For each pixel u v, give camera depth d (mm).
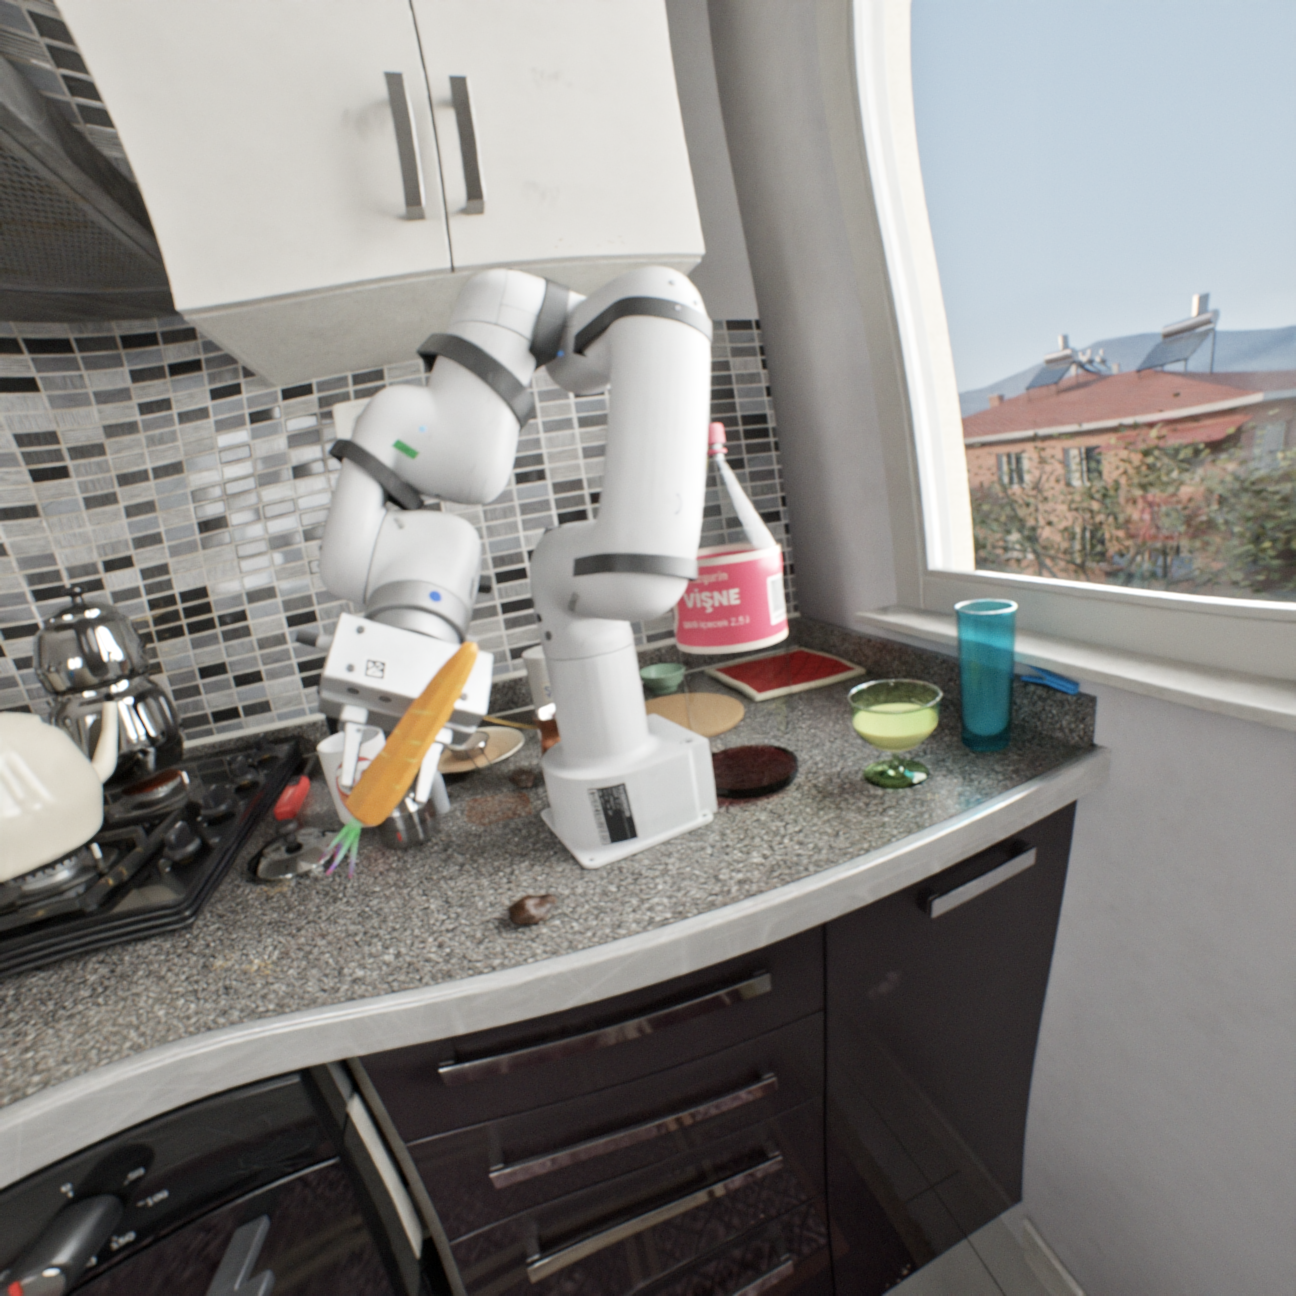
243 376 782
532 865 522
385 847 579
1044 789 497
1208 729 425
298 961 402
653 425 401
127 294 658
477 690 395
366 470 400
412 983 376
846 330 790
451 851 561
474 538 454
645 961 400
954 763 576
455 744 426
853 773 599
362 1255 371
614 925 425
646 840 527
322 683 353
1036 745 571
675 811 537
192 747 833
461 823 617
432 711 344
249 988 371
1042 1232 714
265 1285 311
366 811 349
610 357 443
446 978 381
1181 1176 521
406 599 394
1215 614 432
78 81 669
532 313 441
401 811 564
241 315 533
